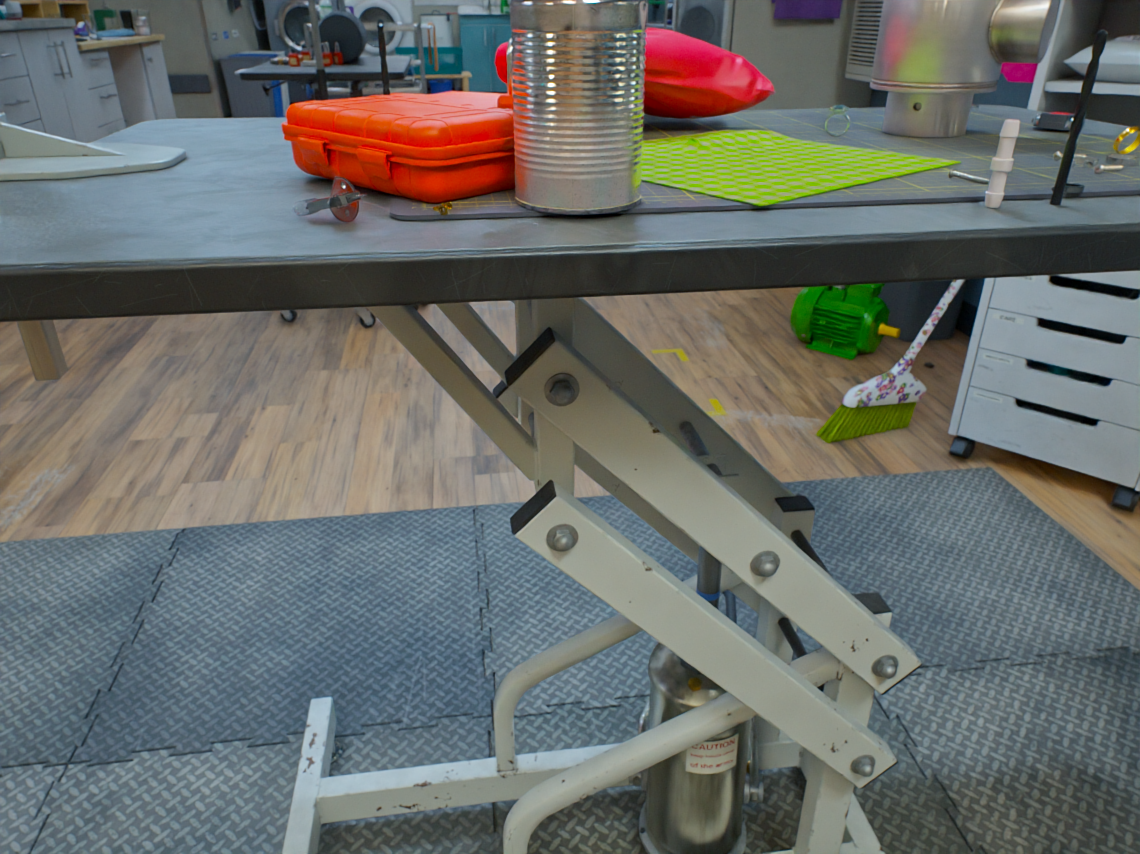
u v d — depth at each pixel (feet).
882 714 4.174
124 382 7.897
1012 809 3.694
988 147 2.170
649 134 2.413
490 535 5.567
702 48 2.318
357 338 8.937
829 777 2.897
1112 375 5.604
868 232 1.422
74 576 5.183
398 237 1.395
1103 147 2.154
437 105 1.762
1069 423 5.887
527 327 2.617
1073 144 1.549
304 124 1.746
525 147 1.492
